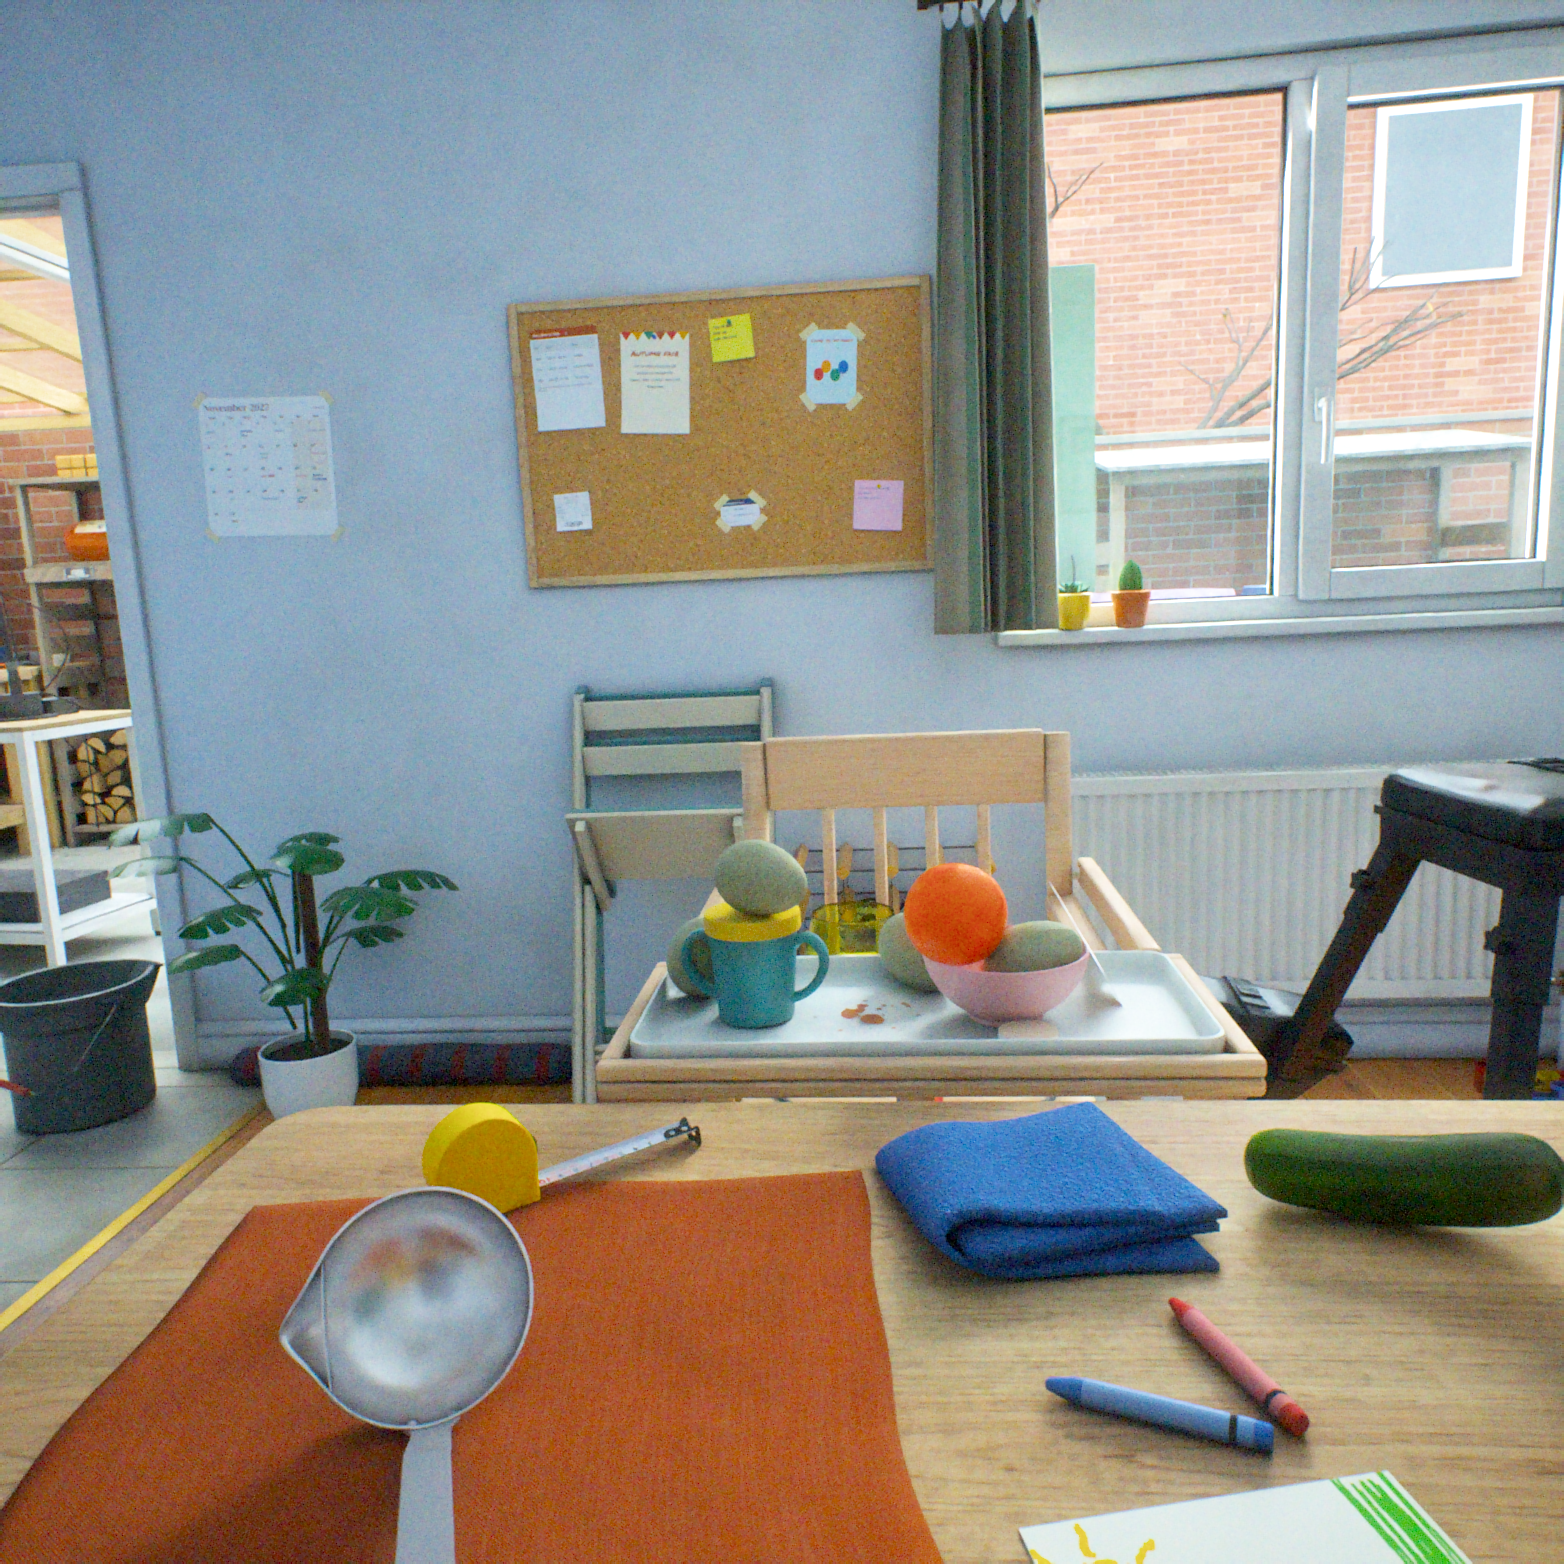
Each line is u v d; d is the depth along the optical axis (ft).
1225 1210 2.064
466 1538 1.499
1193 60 8.021
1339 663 8.450
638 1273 2.054
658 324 8.443
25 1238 7.211
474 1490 1.577
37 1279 6.758
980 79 7.556
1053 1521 1.484
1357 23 7.794
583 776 8.695
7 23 8.532
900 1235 2.137
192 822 7.658
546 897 9.251
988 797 4.547
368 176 8.484
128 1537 1.531
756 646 8.789
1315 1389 1.699
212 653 9.161
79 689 20.073
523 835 9.184
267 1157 2.563
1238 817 8.379
